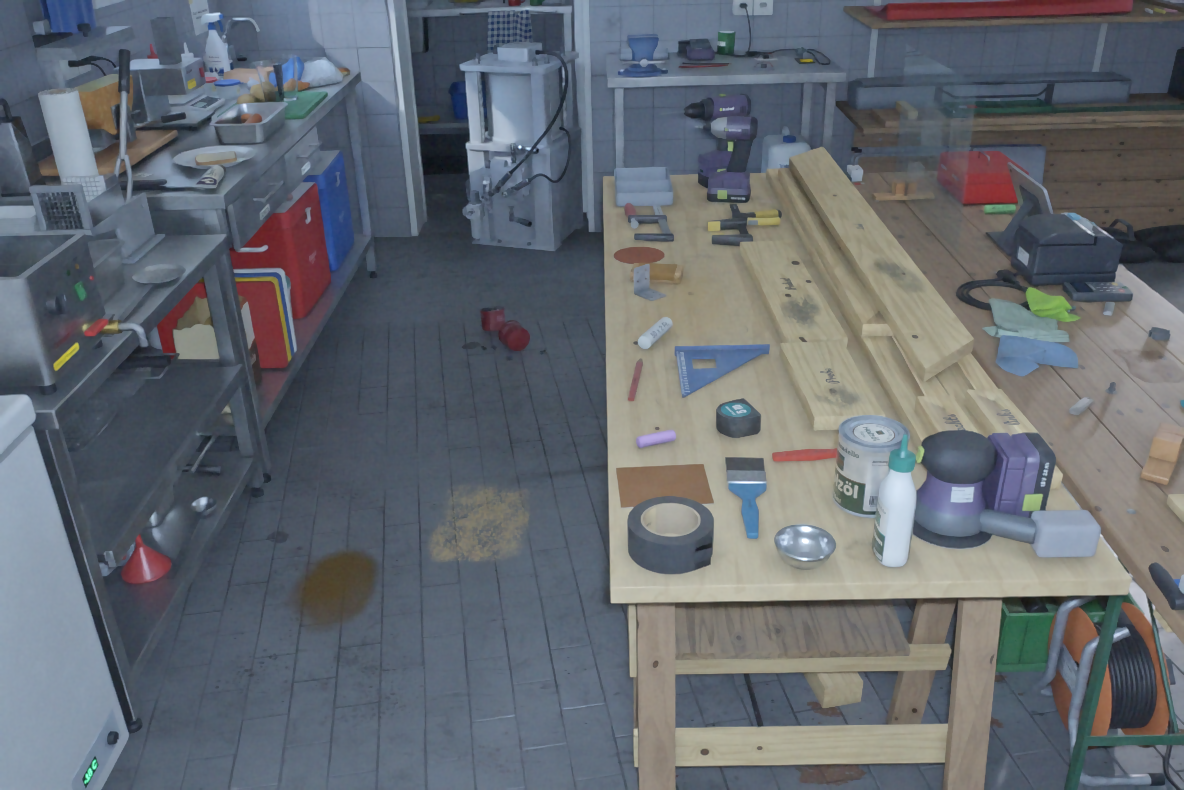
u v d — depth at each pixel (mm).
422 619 2577
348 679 2393
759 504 1552
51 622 1894
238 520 2987
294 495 3099
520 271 4739
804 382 1846
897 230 2745
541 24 6845
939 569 1401
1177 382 1933
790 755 1835
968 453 1404
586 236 5155
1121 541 1498
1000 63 4819
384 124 4963
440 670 2412
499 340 4063
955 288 2373
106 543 2132
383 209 5156
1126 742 1747
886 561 1401
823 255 2372
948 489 1430
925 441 1445
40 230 2639
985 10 4250
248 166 2991
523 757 2172
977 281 2394
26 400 1824
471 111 4810
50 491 1900
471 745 2205
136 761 2188
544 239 4973
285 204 3685
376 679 2390
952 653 2419
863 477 1485
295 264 3691
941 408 1691
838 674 2281
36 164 2827
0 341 1868
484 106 6579
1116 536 1511
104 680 2088
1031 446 1421
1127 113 4399
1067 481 1666
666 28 4755
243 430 2985
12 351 1877
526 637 2507
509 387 3702
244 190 2901
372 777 2134
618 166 4463
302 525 2957
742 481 1588
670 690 1770
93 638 2047
